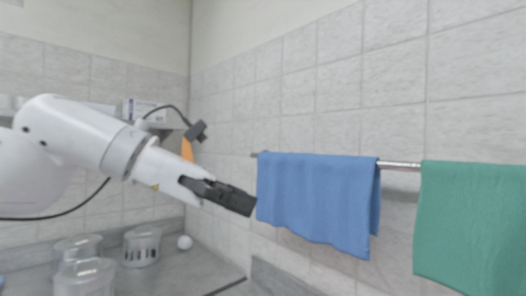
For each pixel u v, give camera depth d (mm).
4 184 217
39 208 291
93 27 1124
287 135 841
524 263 364
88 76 1112
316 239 618
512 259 367
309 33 781
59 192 304
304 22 799
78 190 1093
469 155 476
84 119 296
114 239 1173
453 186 419
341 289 670
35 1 997
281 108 869
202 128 348
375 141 613
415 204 542
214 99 1218
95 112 314
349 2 679
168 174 302
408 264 549
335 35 709
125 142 304
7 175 218
